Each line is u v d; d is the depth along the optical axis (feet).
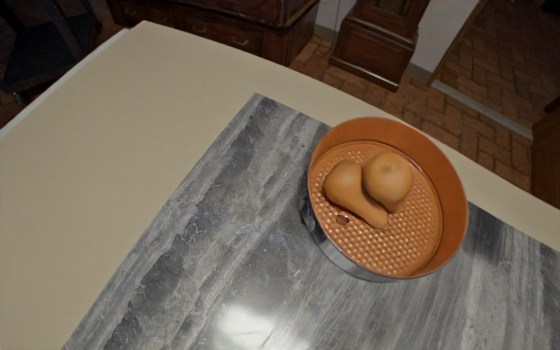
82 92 1.692
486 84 5.689
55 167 1.410
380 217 1.232
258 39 4.682
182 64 1.822
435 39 4.504
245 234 1.287
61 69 4.372
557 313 1.120
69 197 1.329
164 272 1.185
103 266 1.178
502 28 7.229
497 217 1.371
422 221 1.338
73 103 1.643
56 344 0.997
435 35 4.442
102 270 1.169
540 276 1.208
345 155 1.504
